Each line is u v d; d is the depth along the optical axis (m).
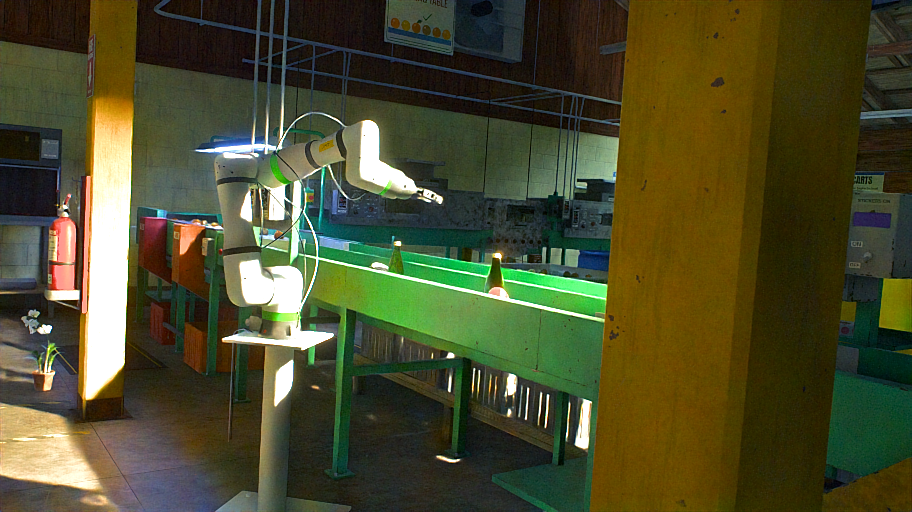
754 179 0.708
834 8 0.749
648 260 0.805
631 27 0.830
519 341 2.233
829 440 1.459
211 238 4.832
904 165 5.169
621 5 10.988
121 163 3.760
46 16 6.850
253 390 4.559
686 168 0.766
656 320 0.795
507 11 9.577
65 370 4.748
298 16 8.233
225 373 4.943
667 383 0.782
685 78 0.769
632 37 0.829
